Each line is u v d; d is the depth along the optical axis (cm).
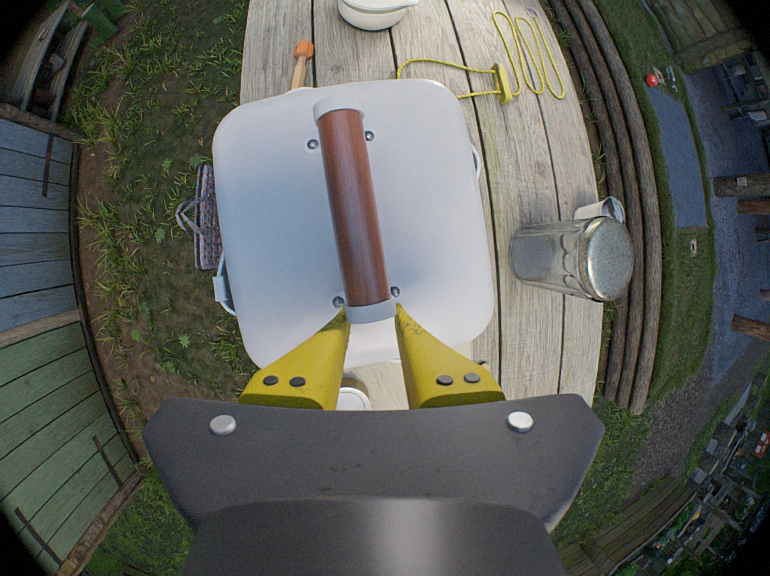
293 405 6.6
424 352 8.9
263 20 36.2
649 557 113.2
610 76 96.8
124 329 107.1
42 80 57.6
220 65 97.3
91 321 103.2
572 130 45.9
